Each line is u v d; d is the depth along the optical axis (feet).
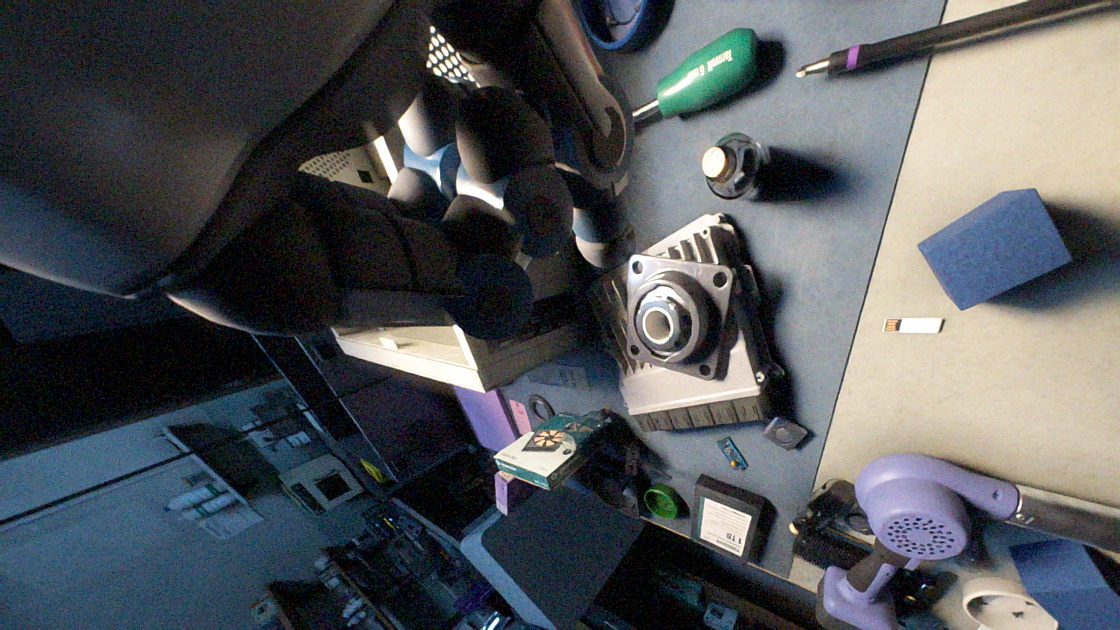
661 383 1.275
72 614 5.381
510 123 0.215
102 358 2.327
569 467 1.536
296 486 6.722
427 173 0.280
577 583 4.179
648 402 1.366
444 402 2.716
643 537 7.342
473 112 0.211
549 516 4.270
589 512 4.668
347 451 6.673
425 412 2.600
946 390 0.922
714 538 1.696
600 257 0.412
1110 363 0.736
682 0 0.793
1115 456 0.810
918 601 1.285
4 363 8.363
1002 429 0.901
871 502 0.962
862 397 1.049
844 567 1.379
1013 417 0.875
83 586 5.414
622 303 1.195
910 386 0.963
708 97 0.805
